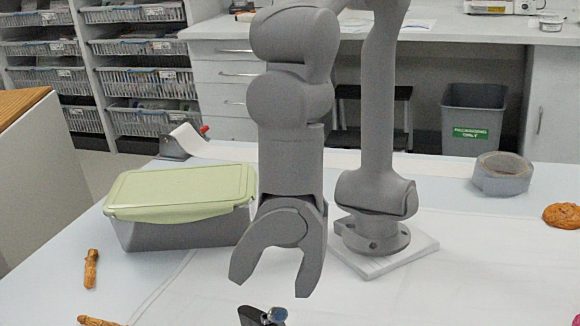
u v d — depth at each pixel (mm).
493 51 2607
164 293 809
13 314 770
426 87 2857
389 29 709
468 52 2650
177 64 3205
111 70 2890
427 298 757
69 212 2188
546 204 960
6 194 1723
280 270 847
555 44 1942
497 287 763
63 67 2987
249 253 556
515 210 952
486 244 865
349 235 867
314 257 548
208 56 2491
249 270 564
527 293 743
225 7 2863
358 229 854
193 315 759
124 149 3182
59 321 755
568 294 729
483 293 754
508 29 2070
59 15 2861
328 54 530
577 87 2043
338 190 829
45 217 1977
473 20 2249
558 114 2124
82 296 810
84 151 3269
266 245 551
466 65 2728
